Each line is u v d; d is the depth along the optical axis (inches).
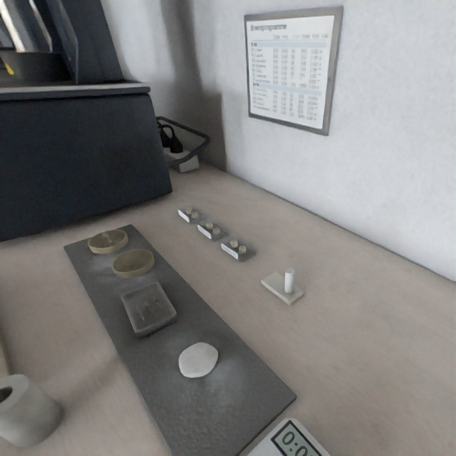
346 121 17.36
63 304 14.47
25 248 18.37
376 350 12.59
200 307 14.19
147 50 32.11
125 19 32.90
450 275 16.54
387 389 11.13
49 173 17.90
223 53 22.96
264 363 11.74
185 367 11.25
